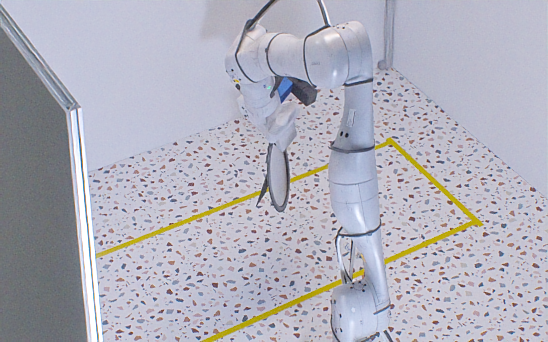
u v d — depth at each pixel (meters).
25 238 2.410
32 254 2.392
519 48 3.372
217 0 3.555
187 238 3.324
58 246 2.228
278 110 2.856
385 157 3.576
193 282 3.192
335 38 2.439
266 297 3.143
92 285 2.171
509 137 3.498
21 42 2.183
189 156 3.600
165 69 3.554
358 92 2.501
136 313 3.109
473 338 3.018
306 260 3.246
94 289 2.171
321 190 3.467
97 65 3.442
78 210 2.096
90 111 3.484
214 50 3.611
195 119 3.666
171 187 3.492
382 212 3.389
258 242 3.305
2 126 2.370
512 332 3.031
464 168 3.529
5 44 2.227
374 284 2.583
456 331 3.037
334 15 3.776
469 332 3.034
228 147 3.629
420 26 3.751
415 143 3.624
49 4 3.306
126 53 3.473
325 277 3.195
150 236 3.333
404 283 3.172
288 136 2.889
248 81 2.722
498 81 3.484
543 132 3.365
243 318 3.088
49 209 2.224
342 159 2.505
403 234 3.317
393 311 3.095
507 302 3.111
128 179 3.524
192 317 3.094
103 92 3.482
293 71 2.543
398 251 3.266
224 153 3.607
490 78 3.512
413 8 3.761
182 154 3.608
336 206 2.531
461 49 3.599
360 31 2.467
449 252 3.258
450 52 3.649
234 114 3.728
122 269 3.235
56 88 2.071
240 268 3.228
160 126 3.615
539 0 3.256
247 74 2.703
